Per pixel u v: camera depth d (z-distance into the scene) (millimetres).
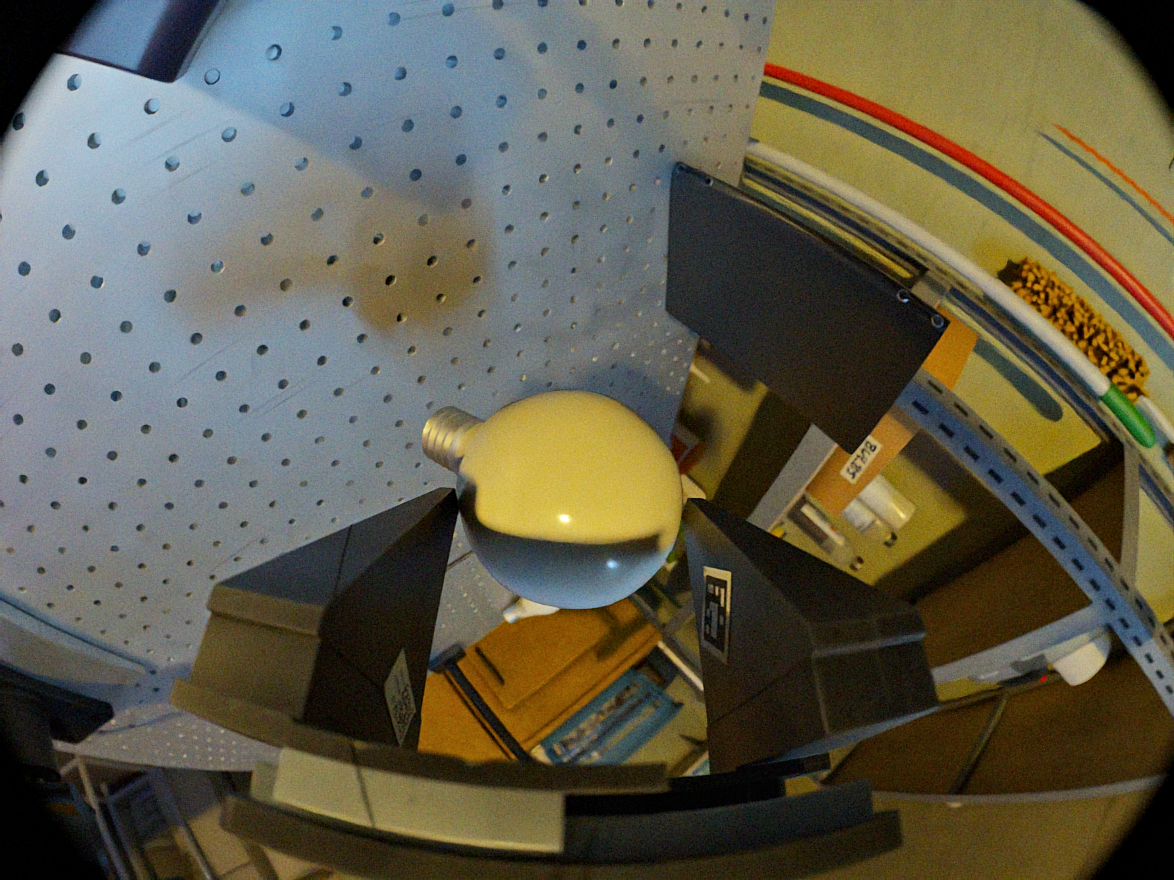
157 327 139
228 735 361
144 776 1093
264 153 131
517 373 347
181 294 140
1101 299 371
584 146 241
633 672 1667
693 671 2168
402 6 123
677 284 390
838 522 1082
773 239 274
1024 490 343
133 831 976
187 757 322
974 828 926
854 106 477
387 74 143
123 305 120
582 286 330
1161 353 309
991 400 608
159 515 186
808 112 597
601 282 341
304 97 127
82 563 151
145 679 228
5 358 80
